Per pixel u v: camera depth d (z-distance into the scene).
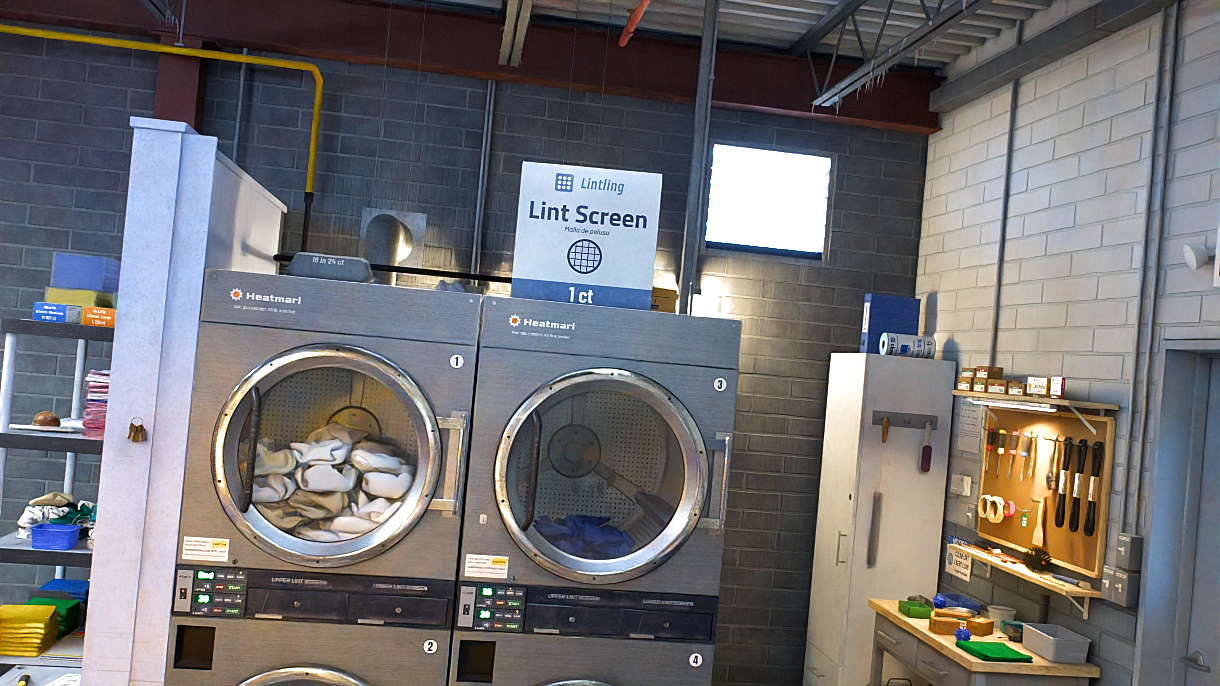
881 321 5.695
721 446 3.644
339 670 3.468
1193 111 3.797
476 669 3.649
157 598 3.423
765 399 5.852
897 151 5.964
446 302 3.546
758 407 5.846
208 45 5.382
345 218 5.539
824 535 5.659
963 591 5.128
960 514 5.221
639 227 3.911
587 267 3.907
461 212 5.623
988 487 4.924
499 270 5.650
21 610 4.402
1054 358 4.532
